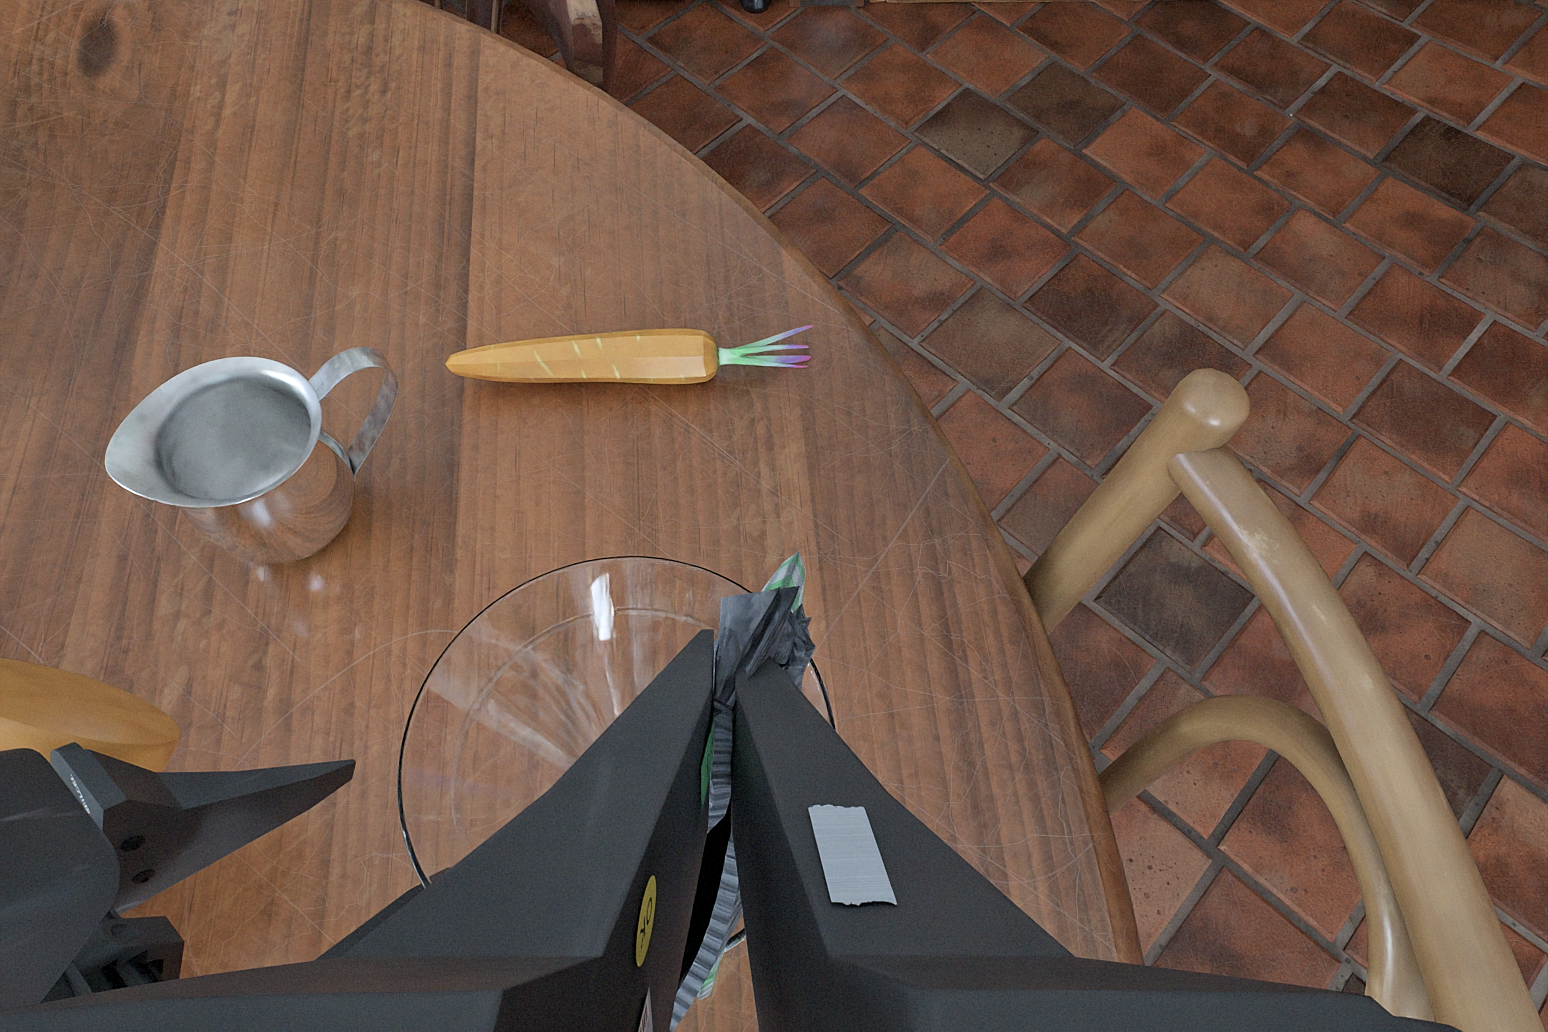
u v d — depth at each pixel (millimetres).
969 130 1781
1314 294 1649
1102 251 1671
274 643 508
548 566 533
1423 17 1953
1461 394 1577
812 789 91
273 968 62
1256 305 1633
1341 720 414
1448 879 380
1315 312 1632
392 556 532
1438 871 381
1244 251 1687
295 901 456
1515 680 1364
